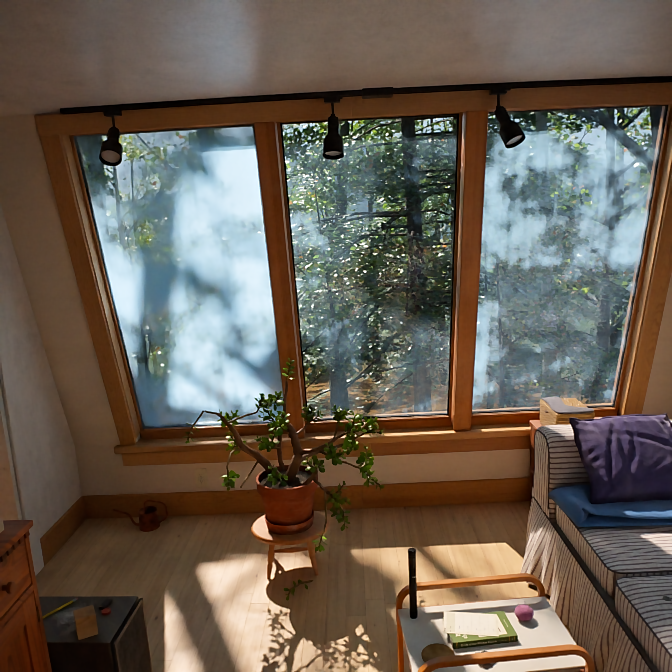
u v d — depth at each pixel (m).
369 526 3.272
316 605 2.605
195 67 2.171
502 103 2.598
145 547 3.161
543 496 2.700
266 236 2.872
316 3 1.706
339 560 2.952
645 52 2.219
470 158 2.708
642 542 2.207
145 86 2.349
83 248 2.892
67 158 2.716
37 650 1.723
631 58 2.281
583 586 2.226
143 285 3.092
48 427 3.162
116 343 3.196
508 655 1.697
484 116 2.625
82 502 3.469
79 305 3.048
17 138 2.673
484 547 2.998
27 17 1.682
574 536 2.379
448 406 3.439
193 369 3.319
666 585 1.949
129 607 2.008
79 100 2.474
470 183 2.759
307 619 2.513
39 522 3.018
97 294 3.002
